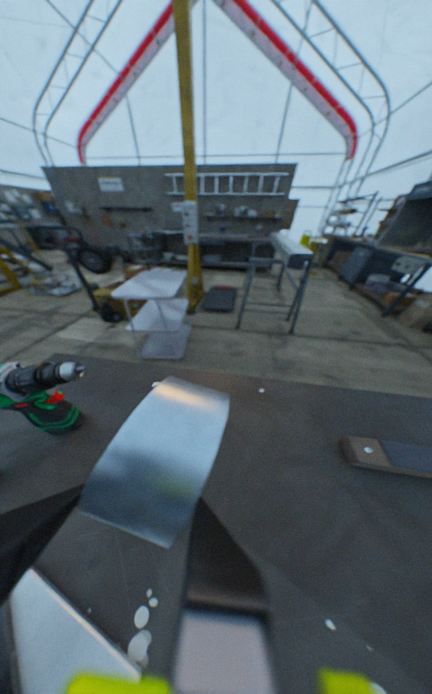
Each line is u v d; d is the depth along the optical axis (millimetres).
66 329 2105
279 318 2421
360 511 249
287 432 339
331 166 6743
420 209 2457
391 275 3207
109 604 187
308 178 7067
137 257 5145
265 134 6432
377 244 2815
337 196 7260
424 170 3606
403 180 4101
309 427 348
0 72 4567
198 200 3982
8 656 155
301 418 363
